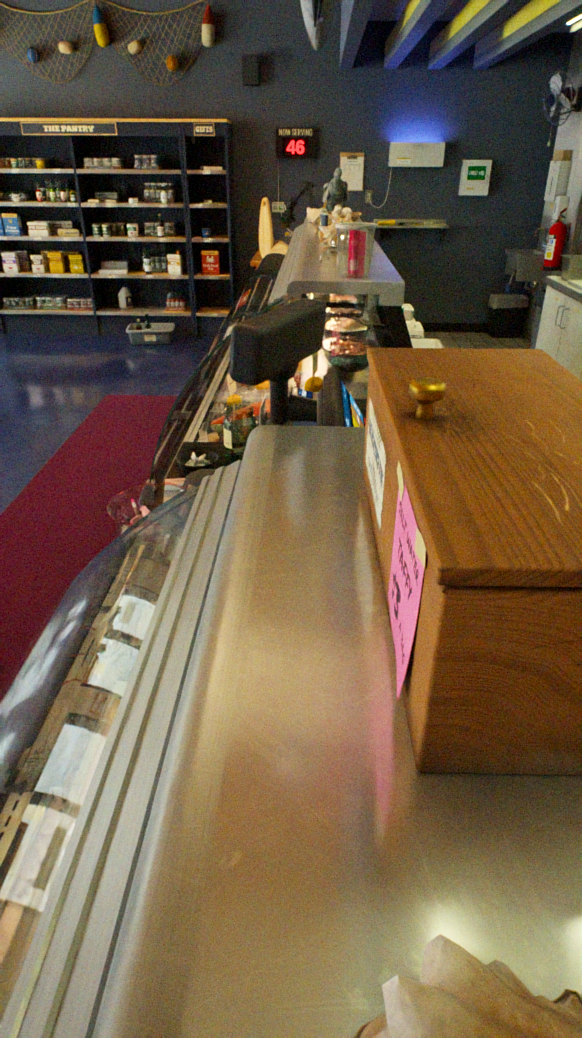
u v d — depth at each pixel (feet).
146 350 20.487
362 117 19.871
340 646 1.494
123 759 1.425
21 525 10.599
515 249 20.598
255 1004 0.859
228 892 0.990
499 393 1.695
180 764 1.208
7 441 13.809
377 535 1.841
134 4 18.724
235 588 1.695
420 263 21.836
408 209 21.056
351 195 20.917
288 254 9.251
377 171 20.561
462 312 22.560
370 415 2.065
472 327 22.789
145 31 19.022
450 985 0.653
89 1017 0.962
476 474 1.254
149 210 21.300
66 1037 0.955
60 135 19.327
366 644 1.501
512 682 1.074
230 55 19.230
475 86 19.389
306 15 9.412
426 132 20.002
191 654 1.677
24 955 2.044
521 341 21.786
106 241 21.807
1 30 19.131
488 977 0.663
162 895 0.987
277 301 6.352
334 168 20.563
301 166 20.568
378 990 0.874
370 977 0.888
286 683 1.388
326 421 3.218
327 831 1.082
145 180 20.877
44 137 20.391
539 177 20.484
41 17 18.947
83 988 1.008
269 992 0.872
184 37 19.059
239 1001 0.862
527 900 0.982
